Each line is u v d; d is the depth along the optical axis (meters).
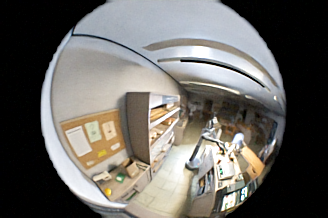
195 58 0.571
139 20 0.151
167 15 0.120
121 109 0.749
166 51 0.688
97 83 0.403
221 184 0.253
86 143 0.303
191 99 6.437
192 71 1.297
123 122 0.800
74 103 0.210
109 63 0.442
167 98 1.041
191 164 1.391
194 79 1.919
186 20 0.146
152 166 1.067
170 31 0.312
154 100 0.720
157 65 1.253
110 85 0.548
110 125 0.606
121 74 0.633
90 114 0.376
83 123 0.304
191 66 1.053
